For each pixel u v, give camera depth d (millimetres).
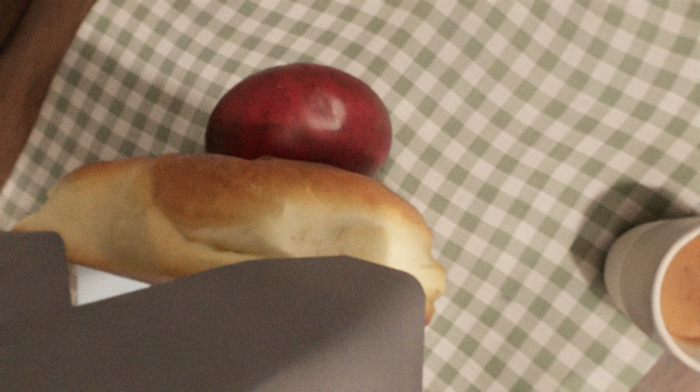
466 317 253
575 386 244
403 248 126
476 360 253
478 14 258
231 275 55
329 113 190
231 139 188
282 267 65
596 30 247
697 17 237
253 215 112
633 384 239
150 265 117
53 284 100
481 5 258
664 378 238
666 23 241
